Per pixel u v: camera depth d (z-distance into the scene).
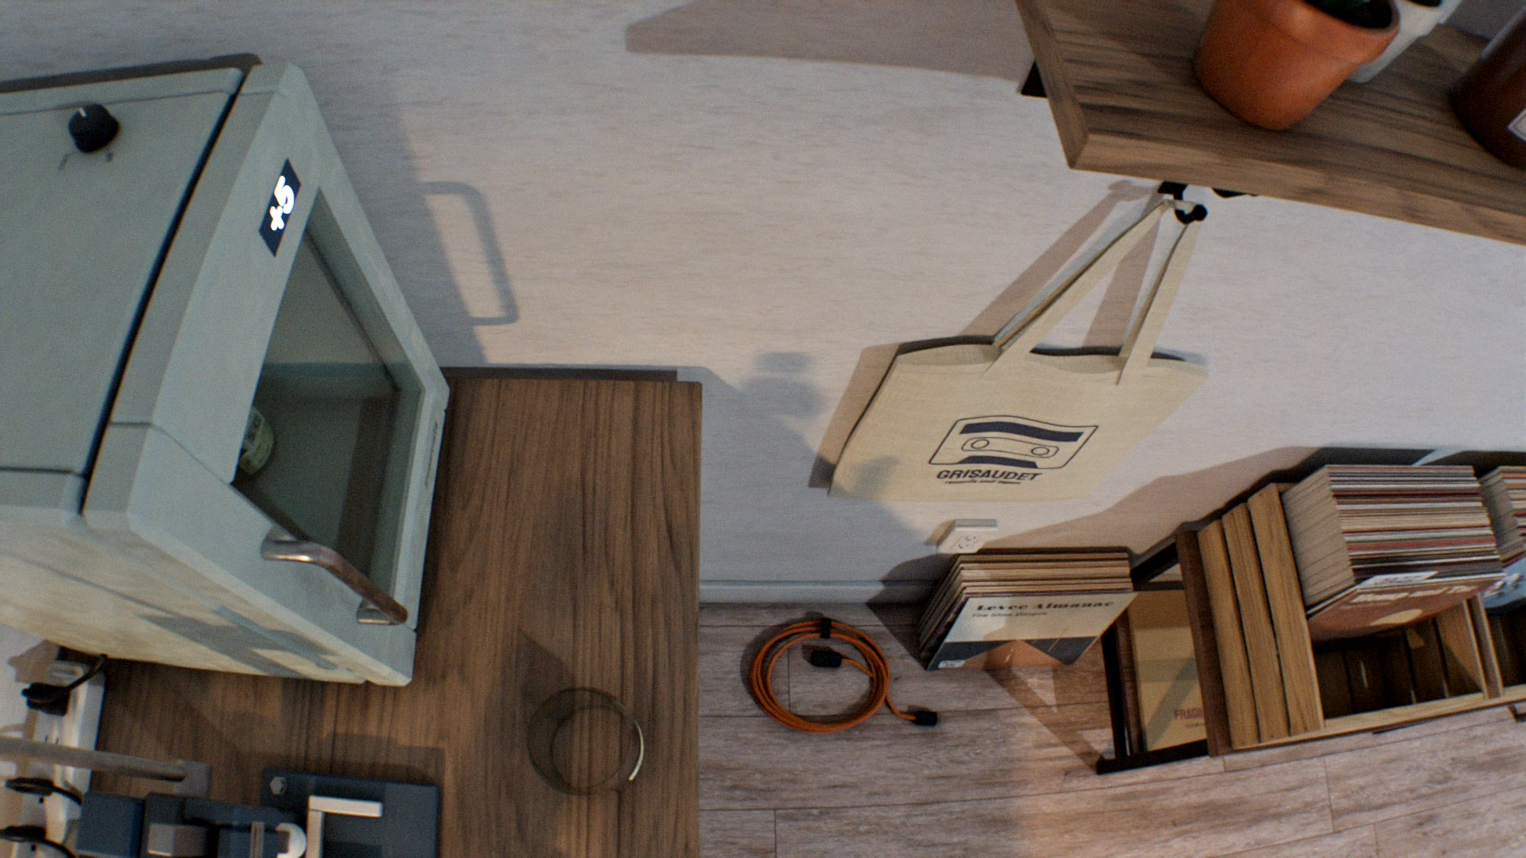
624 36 0.476
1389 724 1.190
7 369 0.318
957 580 1.415
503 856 0.624
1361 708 1.190
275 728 0.643
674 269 0.696
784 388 0.889
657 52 0.489
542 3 0.449
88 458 0.310
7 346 0.323
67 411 0.313
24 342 0.325
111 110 0.392
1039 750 1.575
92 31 0.412
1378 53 0.288
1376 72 0.369
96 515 0.297
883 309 0.758
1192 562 1.286
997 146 0.570
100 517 0.297
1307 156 0.341
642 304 0.741
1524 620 1.249
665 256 0.679
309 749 0.640
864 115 0.543
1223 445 1.052
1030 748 1.575
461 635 0.699
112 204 0.364
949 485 1.045
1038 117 0.543
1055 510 1.256
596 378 0.859
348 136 0.531
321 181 0.476
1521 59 0.333
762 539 1.338
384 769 0.642
